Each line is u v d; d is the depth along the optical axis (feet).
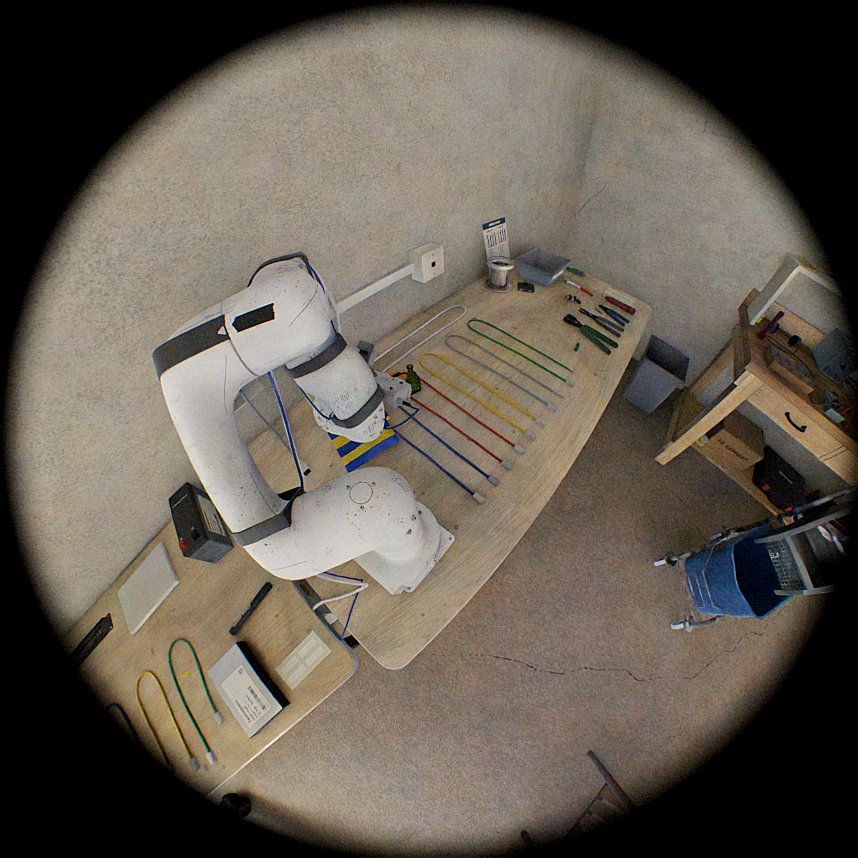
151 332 1.025
